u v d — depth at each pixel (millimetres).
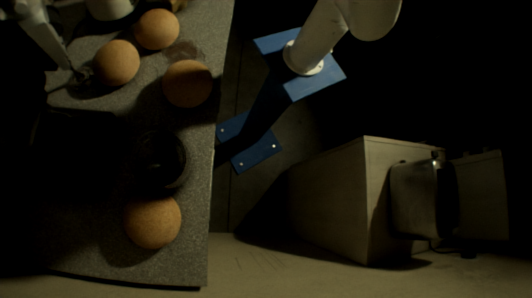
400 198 643
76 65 435
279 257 777
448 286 382
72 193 350
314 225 1008
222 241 1024
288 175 1439
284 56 577
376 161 722
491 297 284
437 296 349
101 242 374
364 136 733
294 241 1102
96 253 364
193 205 458
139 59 482
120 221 400
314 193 1051
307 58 537
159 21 461
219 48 568
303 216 1142
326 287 479
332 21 414
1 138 151
